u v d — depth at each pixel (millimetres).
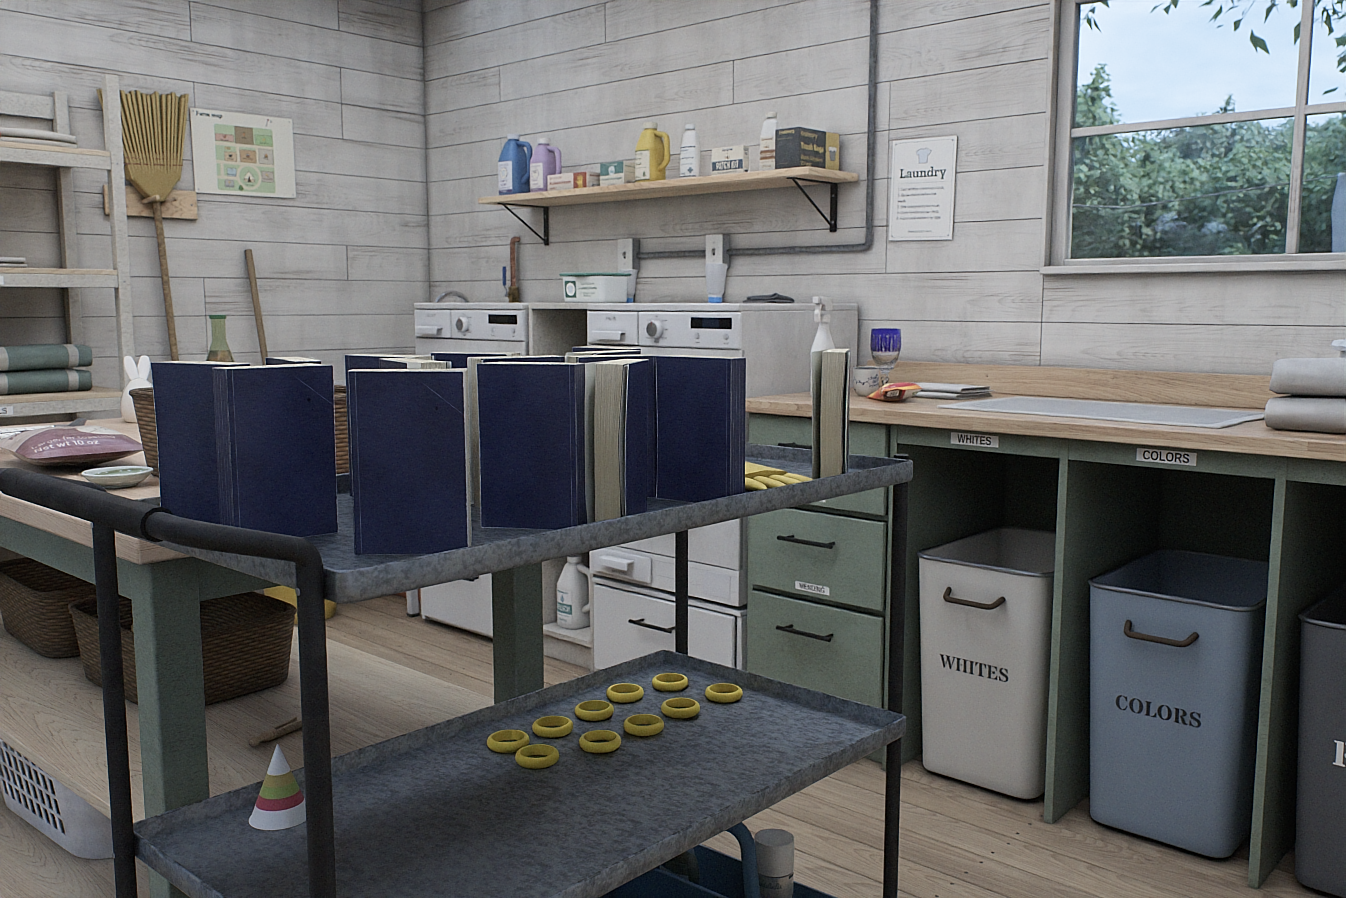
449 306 3947
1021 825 2590
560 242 4402
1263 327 2757
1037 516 3166
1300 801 2288
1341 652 2193
